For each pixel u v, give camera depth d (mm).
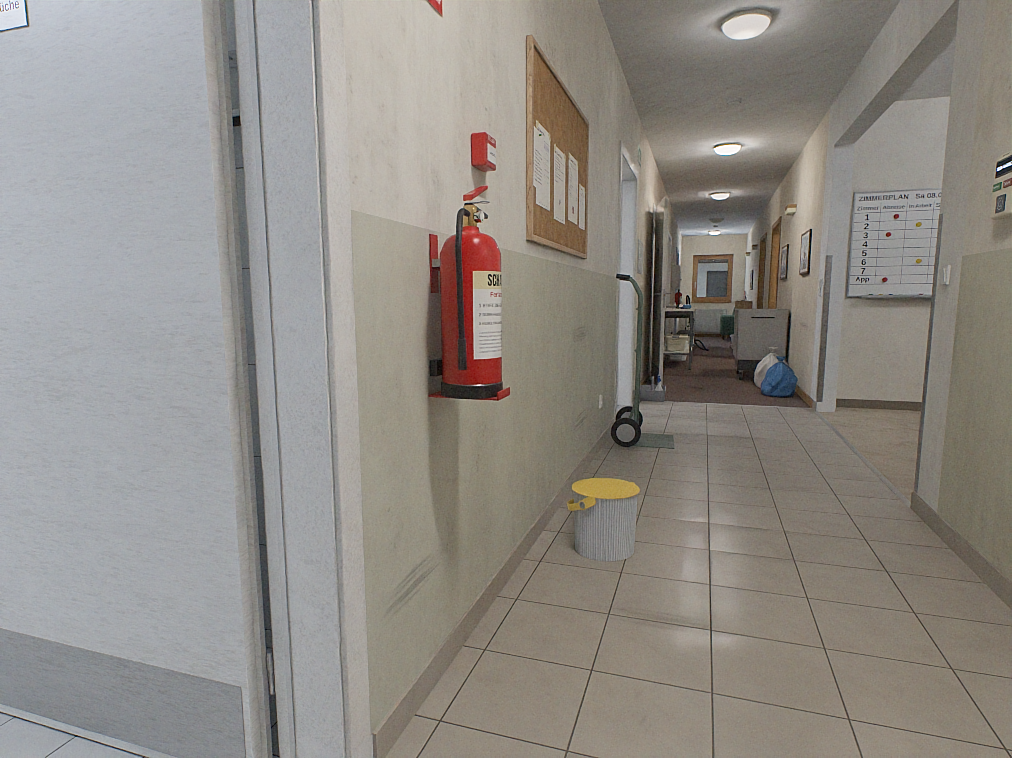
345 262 1074
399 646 1361
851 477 3319
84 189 1139
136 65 1062
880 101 3881
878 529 2570
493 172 1831
